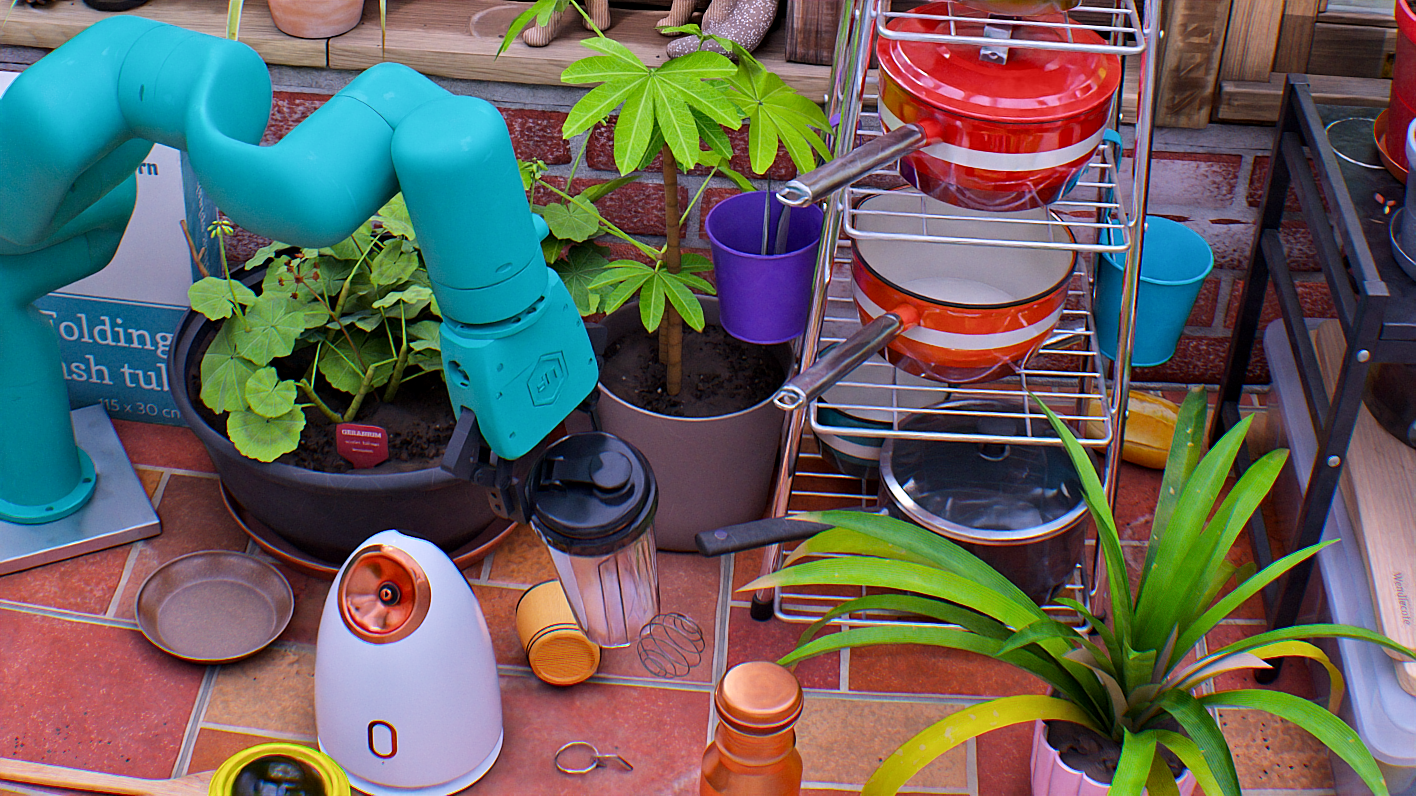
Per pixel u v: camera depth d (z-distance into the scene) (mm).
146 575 1847
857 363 1628
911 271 1887
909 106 1638
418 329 1813
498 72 2034
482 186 1268
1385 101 1964
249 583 1838
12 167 1449
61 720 1668
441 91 1318
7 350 1791
